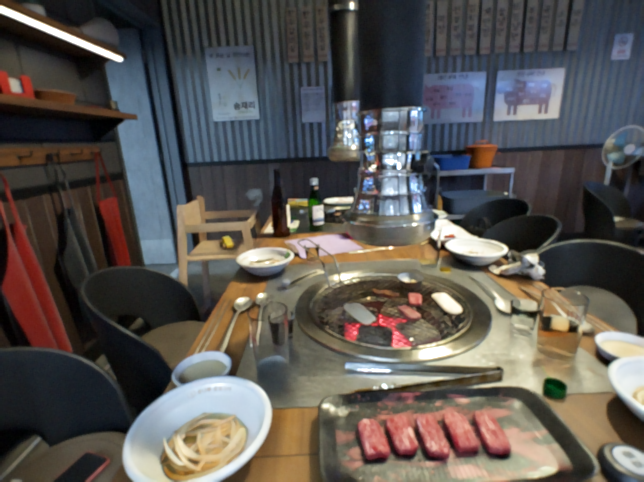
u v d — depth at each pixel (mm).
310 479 381
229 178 3248
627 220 2555
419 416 437
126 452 371
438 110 3106
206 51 2941
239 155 3201
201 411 467
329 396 474
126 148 3050
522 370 539
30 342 1453
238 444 410
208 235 3400
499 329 655
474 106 3101
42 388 831
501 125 3158
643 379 478
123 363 1036
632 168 3233
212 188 3271
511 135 3195
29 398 816
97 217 1932
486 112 3124
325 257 1103
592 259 1272
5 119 1387
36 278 1403
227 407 470
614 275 1233
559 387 498
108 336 1006
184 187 3216
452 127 3156
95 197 1923
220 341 657
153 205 3189
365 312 717
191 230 1743
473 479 366
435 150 3209
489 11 2890
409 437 407
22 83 1270
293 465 398
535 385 506
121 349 1012
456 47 2962
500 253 933
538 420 431
